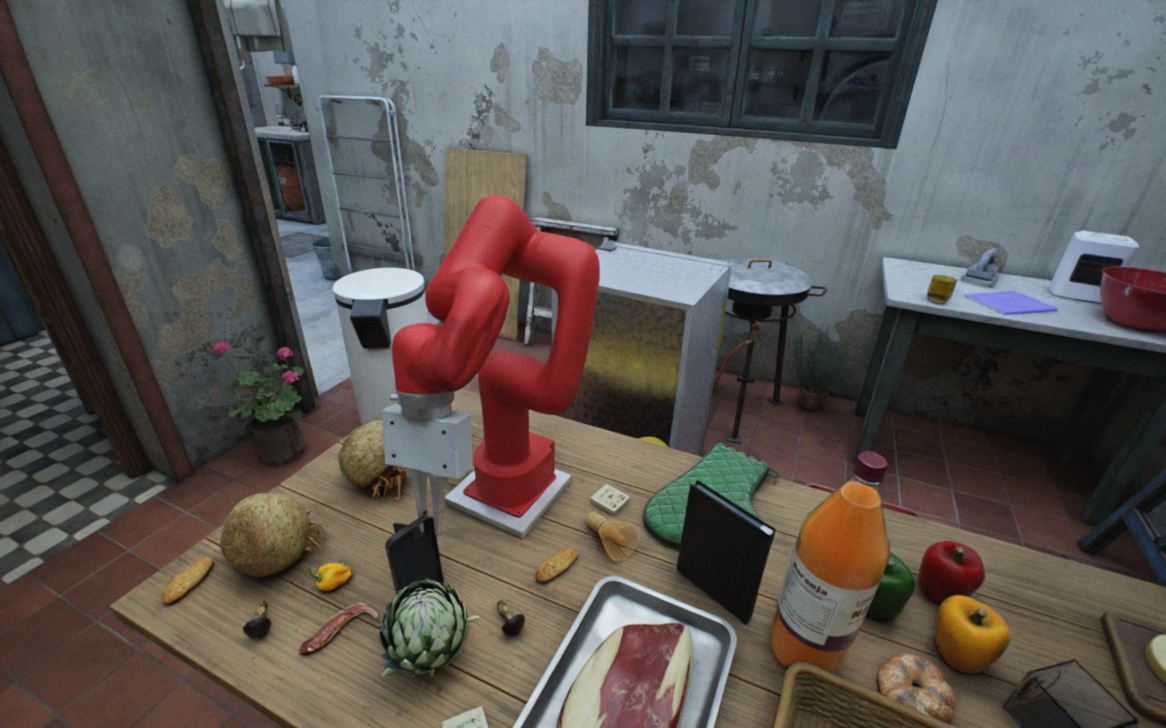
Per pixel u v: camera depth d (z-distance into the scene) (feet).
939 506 6.841
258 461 7.331
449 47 9.258
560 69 8.644
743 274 7.356
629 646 2.380
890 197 7.511
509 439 3.043
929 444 7.987
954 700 2.246
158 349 6.390
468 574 2.845
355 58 10.125
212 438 7.268
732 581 2.587
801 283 7.238
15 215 5.357
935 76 6.735
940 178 7.172
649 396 5.903
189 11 5.895
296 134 16.484
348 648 2.464
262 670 2.362
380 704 2.250
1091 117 6.297
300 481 3.437
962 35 6.462
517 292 10.313
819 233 8.103
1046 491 7.125
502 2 8.559
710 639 2.531
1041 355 6.110
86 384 6.257
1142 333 5.641
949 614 2.389
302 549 2.798
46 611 5.267
